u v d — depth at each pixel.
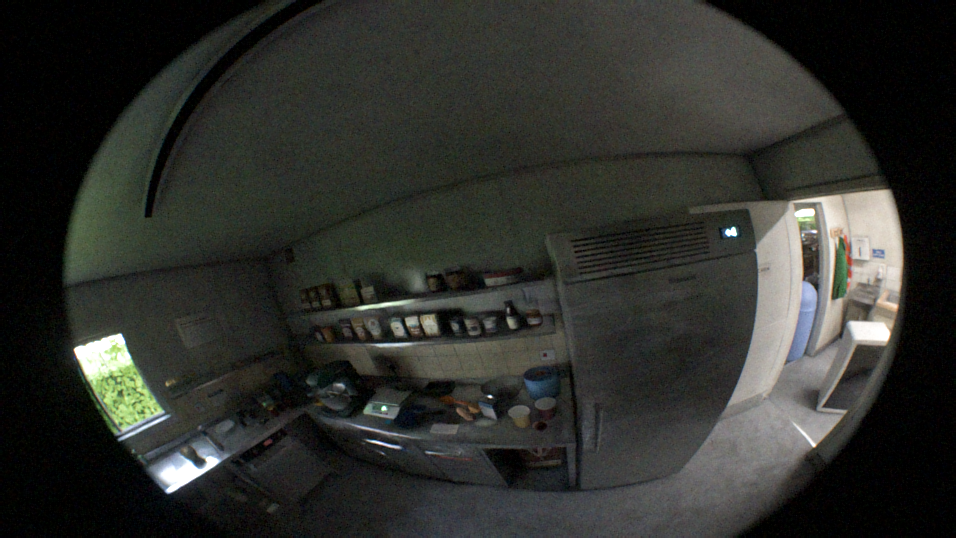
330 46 0.130
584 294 0.569
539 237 1.235
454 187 1.266
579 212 1.161
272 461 0.652
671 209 1.030
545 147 0.897
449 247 1.354
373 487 0.938
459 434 0.931
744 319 0.457
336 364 1.314
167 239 0.479
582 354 0.598
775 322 0.755
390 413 1.134
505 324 1.294
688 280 0.495
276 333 1.736
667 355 0.541
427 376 1.582
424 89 0.384
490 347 1.419
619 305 0.553
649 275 0.521
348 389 1.385
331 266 1.587
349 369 1.406
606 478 0.689
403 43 0.187
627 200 1.085
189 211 0.441
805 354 0.826
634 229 0.511
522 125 0.669
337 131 0.474
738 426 0.728
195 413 0.547
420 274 1.427
